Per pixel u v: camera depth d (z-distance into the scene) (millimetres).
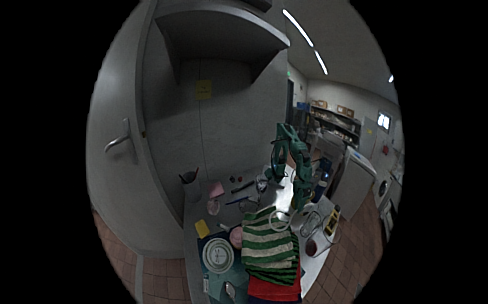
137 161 145
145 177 180
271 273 112
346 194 622
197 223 247
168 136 291
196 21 74
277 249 156
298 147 231
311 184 208
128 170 121
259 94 437
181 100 275
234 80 353
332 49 597
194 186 300
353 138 1403
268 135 566
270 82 437
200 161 411
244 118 448
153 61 128
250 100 427
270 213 273
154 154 268
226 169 502
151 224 224
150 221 218
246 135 489
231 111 404
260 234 205
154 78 165
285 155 361
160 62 153
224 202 346
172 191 371
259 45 198
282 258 129
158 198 230
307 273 99
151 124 225
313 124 2845
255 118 478
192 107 311
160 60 148
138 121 126
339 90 1557
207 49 200
